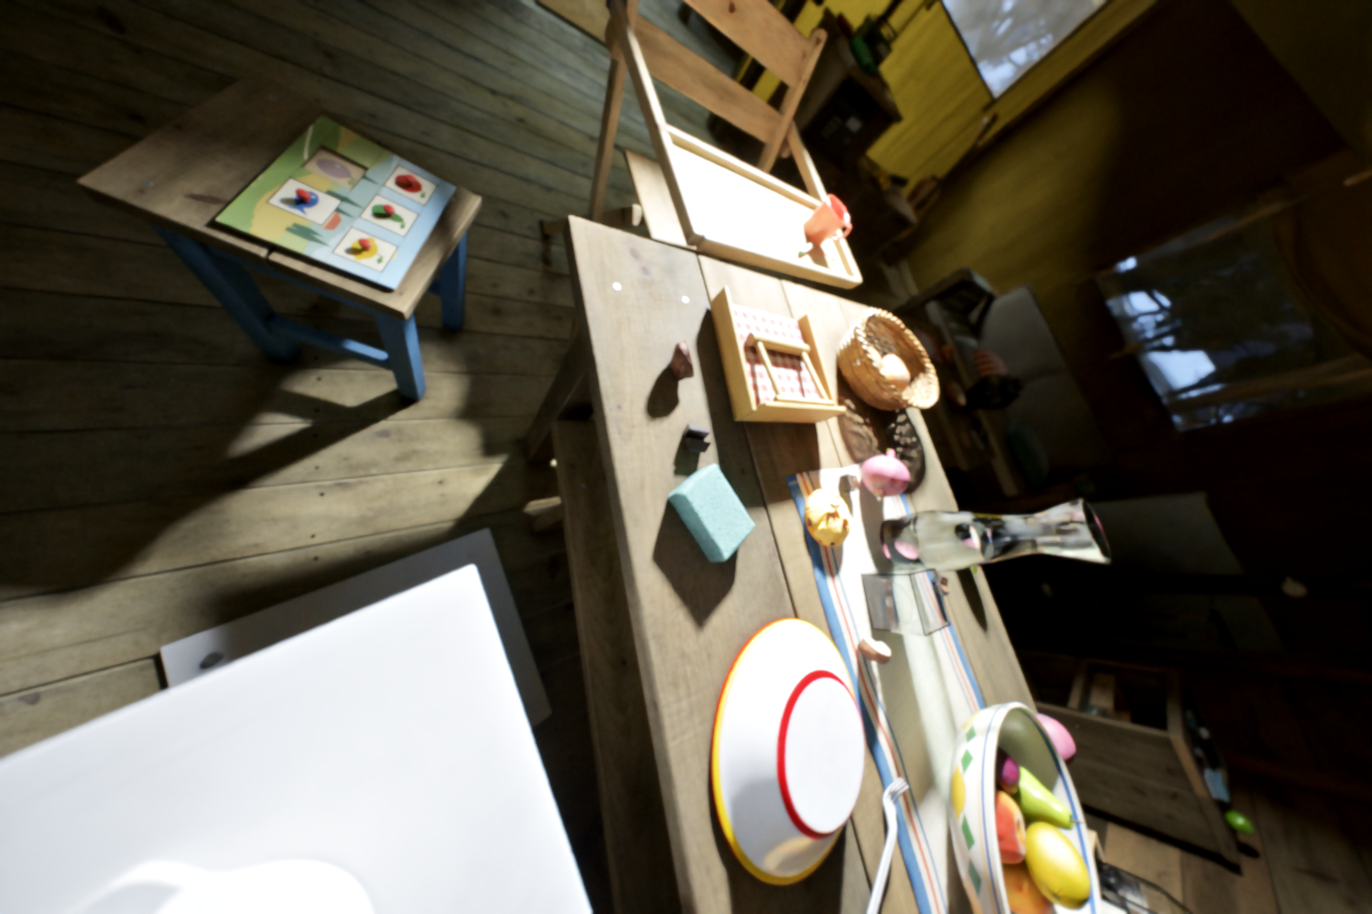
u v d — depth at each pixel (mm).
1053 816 441
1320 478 1908
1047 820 445
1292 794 1418
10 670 514
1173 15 2187
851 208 2434
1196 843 1281
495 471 952
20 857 159
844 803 331
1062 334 2666
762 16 758
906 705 492
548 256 1262
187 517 644
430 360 947
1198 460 2214
